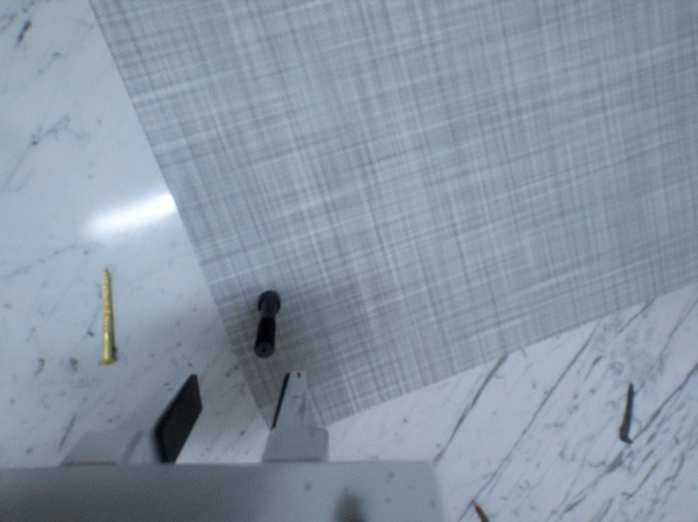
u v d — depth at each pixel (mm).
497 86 213
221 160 194
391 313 225
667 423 279
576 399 261
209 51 185
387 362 230
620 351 261
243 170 197
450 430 248
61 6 174
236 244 202
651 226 246
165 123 187
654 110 233
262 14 187
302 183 203
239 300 208
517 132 220
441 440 248
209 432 219
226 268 204
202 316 208
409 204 216
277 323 214
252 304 209
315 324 218
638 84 228
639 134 234
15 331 193
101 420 207
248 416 222
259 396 219
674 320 265
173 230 198
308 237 209
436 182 216
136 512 69
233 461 225
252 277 207
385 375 231
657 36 225
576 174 231
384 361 229
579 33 217
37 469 78
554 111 222
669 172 242
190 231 197
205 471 76
